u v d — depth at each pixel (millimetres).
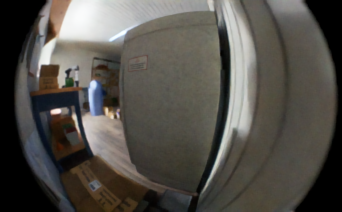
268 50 84
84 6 416
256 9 67
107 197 246
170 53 406
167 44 404
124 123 572
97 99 2000
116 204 224
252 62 149
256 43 122
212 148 464
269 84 96
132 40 471
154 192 425
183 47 382
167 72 422
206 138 400
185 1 920
